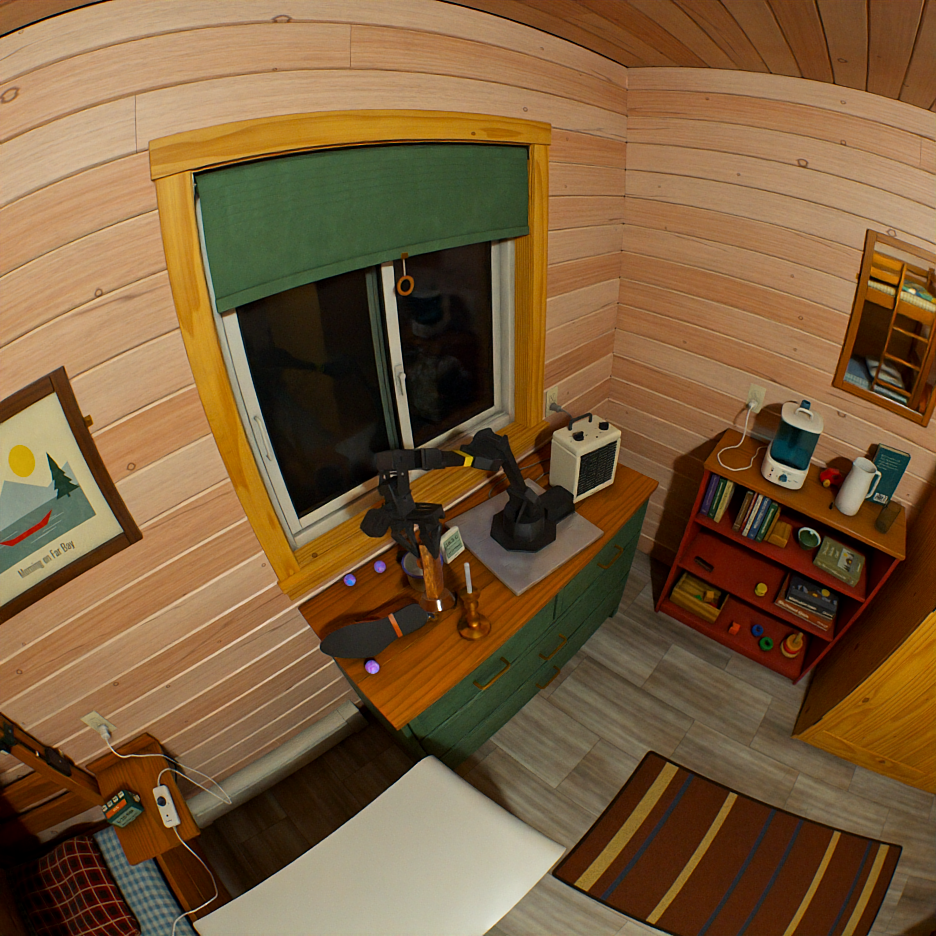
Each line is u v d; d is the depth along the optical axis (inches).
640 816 44.92
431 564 33.45
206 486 31.86
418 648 40.16
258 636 40.50
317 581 44.69
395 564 49.77
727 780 47.63
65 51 8.81
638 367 77.03
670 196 59.31
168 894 15.65
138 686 28.19
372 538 47.67
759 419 63.95
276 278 31.05
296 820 41.47
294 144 26.59
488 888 19.16
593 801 48.28
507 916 31.55
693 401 71.75
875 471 45.04
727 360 64.39
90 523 22.85
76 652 22.02
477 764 54.54
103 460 23.40
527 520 51.04
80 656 22.38
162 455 27.77
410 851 21.64
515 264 55.44
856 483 46.42
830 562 52.42
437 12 29.08
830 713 43.43
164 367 26.03
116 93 14.16
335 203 32.24
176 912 13.67
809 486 54.49
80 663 22.32
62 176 13.94
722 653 69.67
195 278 25.27
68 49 8.91
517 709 58.59
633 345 75.92
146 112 16.83
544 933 28.79
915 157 30.40
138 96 15.65
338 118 28.14
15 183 10.89
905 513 48.47
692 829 41.30
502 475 64.37
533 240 52.10
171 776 26.54
